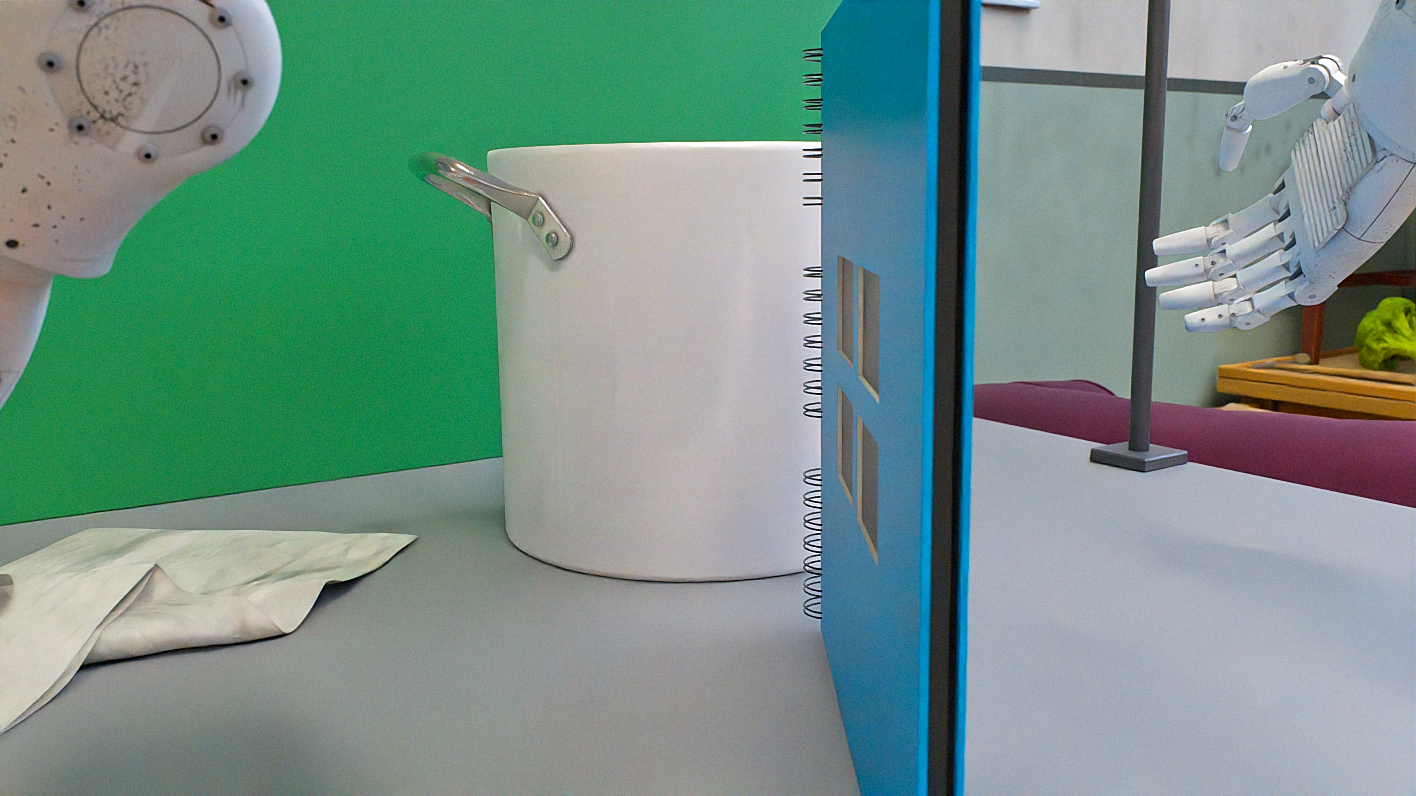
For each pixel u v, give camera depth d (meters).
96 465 0.958
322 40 1.008
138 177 0.370
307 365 1.037
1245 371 2.320
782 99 1.266
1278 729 0.553
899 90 0.370
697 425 0.750
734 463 0.756
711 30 1.209
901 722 0.383
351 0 1.016
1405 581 0.755
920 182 0.334
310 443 1.047
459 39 1.071
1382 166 0.574
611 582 0.773
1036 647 0.655
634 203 0.731
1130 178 2.189
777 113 1.265
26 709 0.589
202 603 0.682
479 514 0.941
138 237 0.952
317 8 1.002
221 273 0.989
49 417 0.935
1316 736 0.545
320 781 0.515
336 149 1.026
